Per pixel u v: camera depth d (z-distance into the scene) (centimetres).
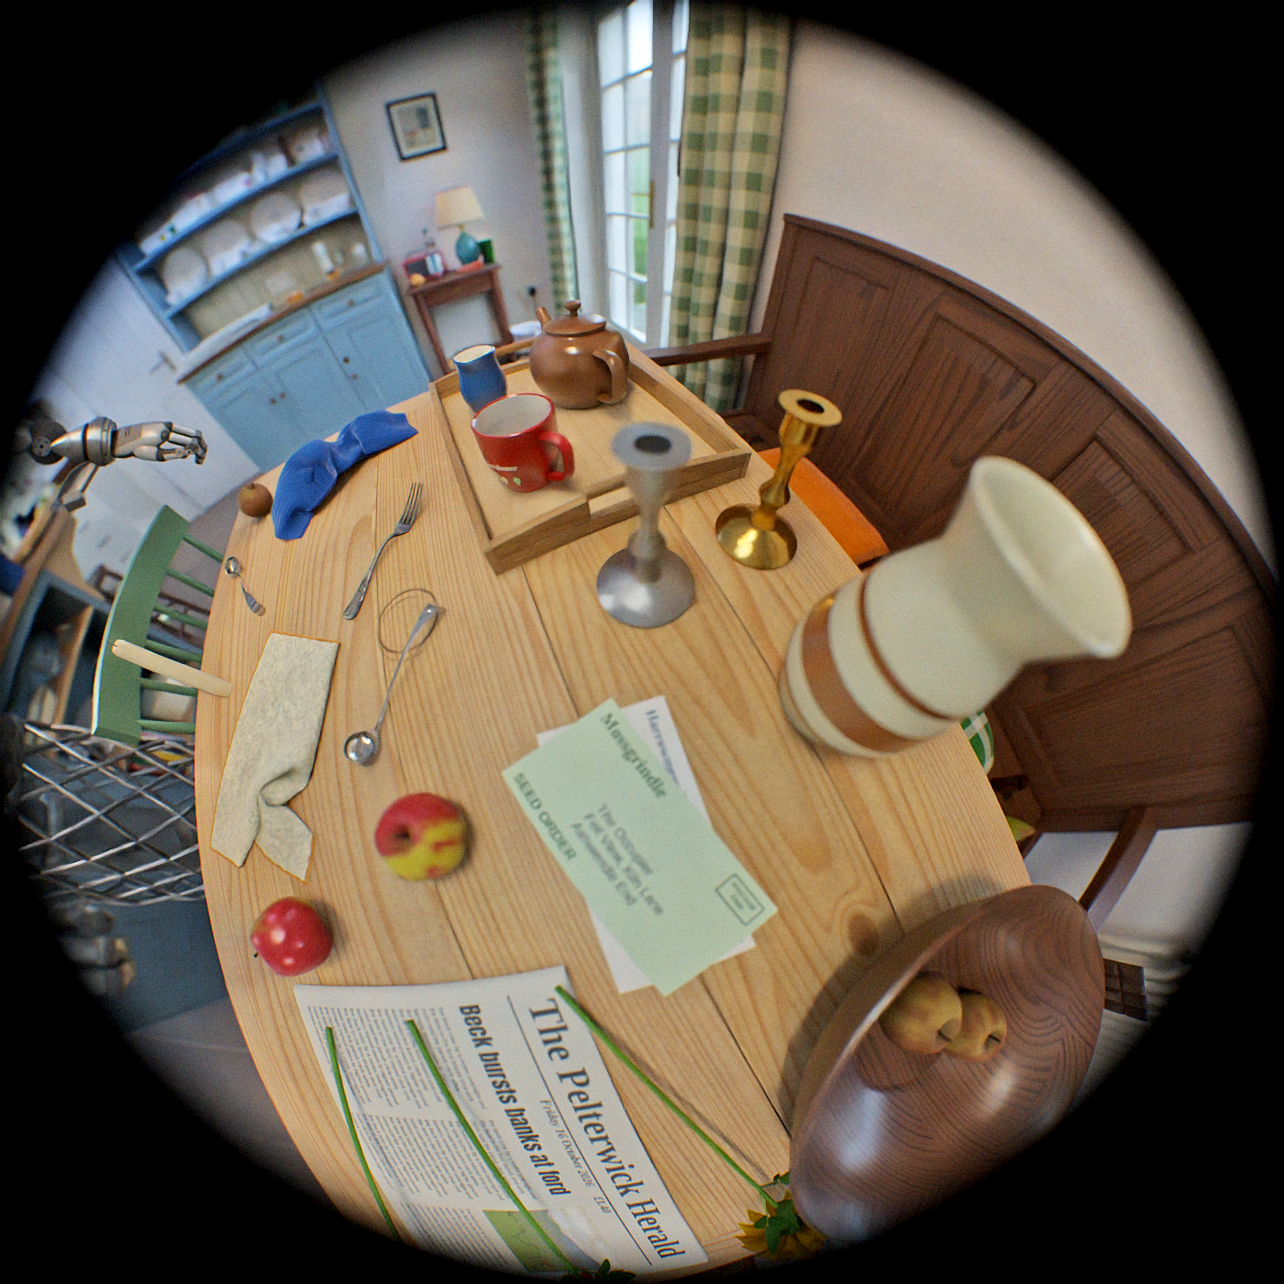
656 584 31.1
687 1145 12.8
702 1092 15.3
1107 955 24.4
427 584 34.0
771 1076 15.5
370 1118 11.5
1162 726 22.0
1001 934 15.4
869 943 19.9
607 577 32.7
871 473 67.4
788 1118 13.4
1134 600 24.8
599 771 26.0
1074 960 10.4
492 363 39.6
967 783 24.8
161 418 96.7
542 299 177.1
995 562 8.7
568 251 133.0
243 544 38.7
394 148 64.9
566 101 63.8
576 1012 17.9
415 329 158.9
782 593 33.2
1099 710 33.0
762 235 52.0
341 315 107.7
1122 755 28.9
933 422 47.8
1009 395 32.8
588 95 62.9
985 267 25.4
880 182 28.1
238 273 73.4
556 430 32.8
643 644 31.1
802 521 37.2
